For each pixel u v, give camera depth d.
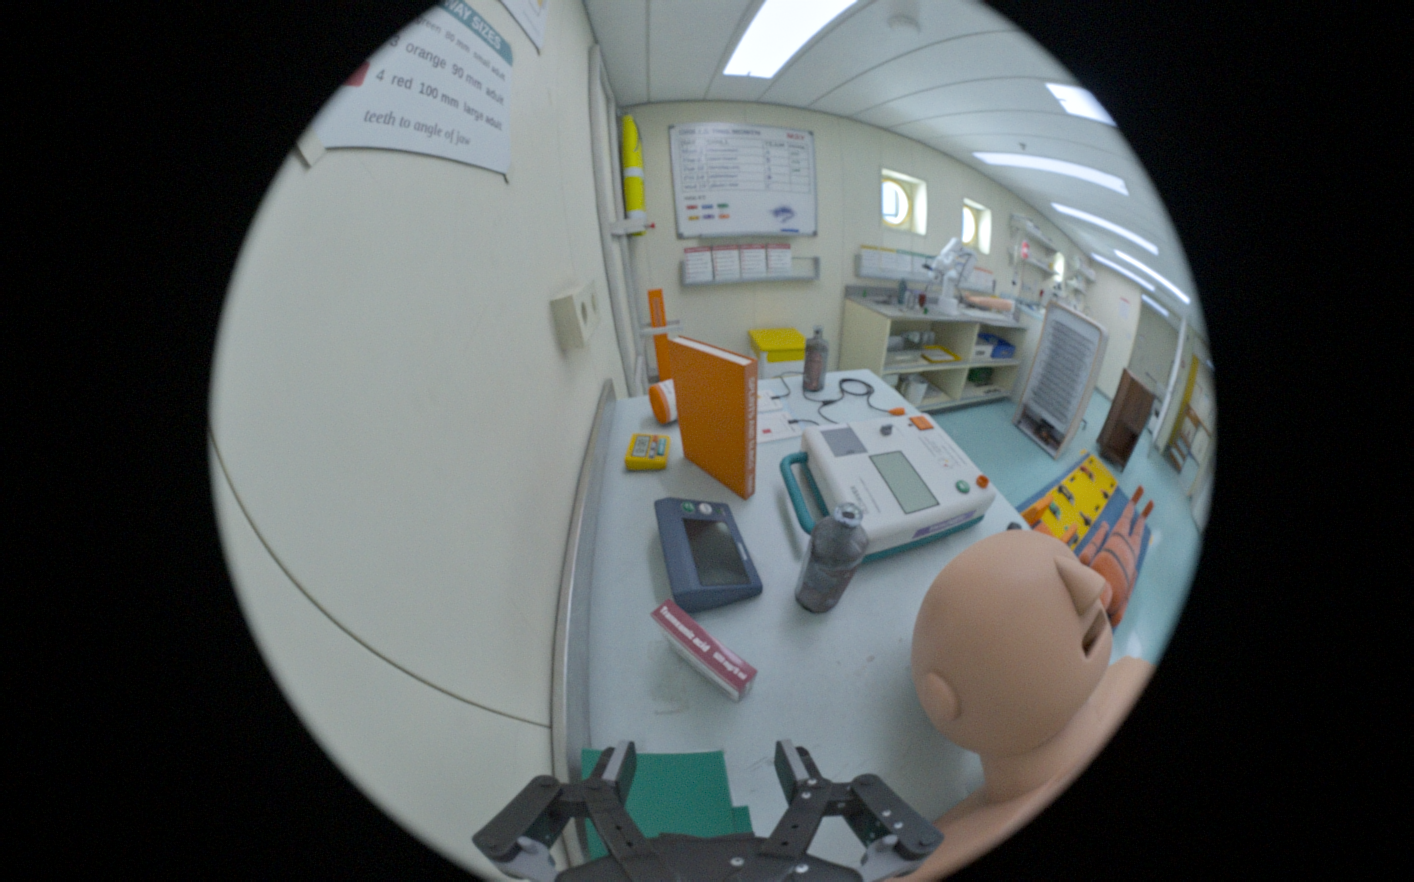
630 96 0.936
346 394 0.077
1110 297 1.508
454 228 0.157
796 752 0.086
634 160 0.991
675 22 0.375
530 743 0.129
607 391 0.663
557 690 0.196
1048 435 1.509
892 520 0.322
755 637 0.295
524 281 0.303
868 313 1.679
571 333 0.420
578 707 0.204
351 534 0.069
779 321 1.939
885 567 0.344
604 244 0.783
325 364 0.061
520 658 0.178
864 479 0.381
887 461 0.403
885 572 0.338
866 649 0.262
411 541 0.113
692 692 0.246
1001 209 1.497
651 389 0.618
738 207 1.492
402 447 0.120
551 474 0.345
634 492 0.494
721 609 0.327
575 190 0.498
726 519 0.405
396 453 0.114
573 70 0.328
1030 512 0.957
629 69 0.667
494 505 0.213
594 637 0.296
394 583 0.089
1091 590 0.066
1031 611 0.099
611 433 0.636
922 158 1.317
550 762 0.134
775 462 0.533
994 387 2.138
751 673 0.189
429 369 0.149
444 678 0.093
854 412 0.643
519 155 0.237
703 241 1.595
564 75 0.293
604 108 0.737
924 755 0.136
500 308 0.250
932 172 1.376
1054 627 0.078
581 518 0.376
